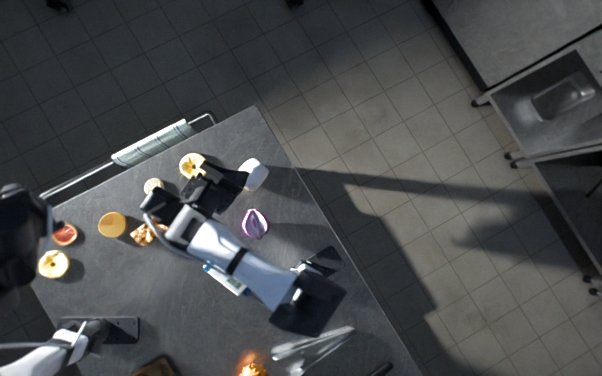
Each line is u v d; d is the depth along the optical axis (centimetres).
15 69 185.2
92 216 94.6
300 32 195.2
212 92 190.0
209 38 192.1
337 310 96.3
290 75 193.1
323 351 95.3
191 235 59.8
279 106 191.4
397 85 196.0
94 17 189.6
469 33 176.1
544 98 178.6
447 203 192.5
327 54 195.1
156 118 187.3
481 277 190.5
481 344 187.8
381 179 191.5
